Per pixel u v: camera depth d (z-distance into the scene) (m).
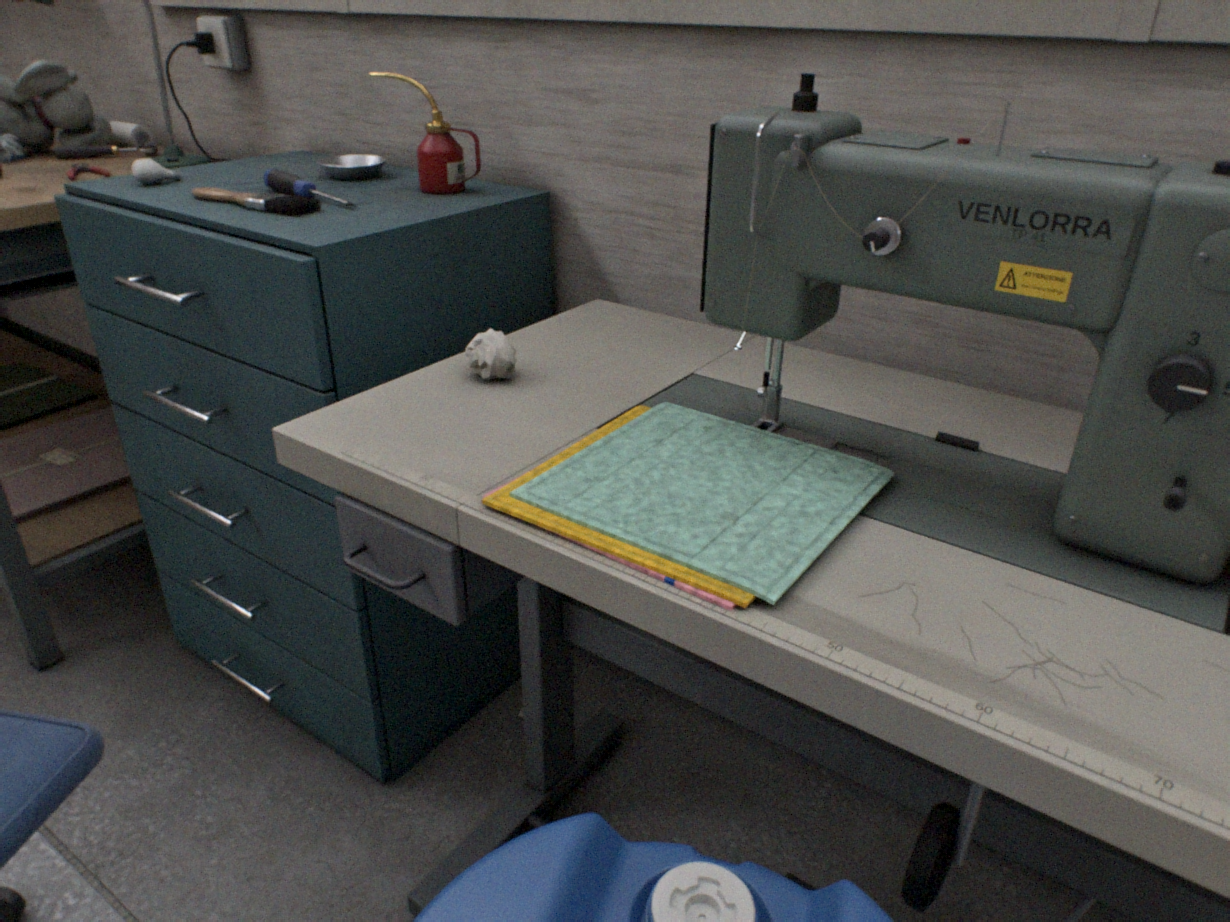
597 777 1.504
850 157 0.706
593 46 1.271
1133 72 0.914
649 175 1.296
